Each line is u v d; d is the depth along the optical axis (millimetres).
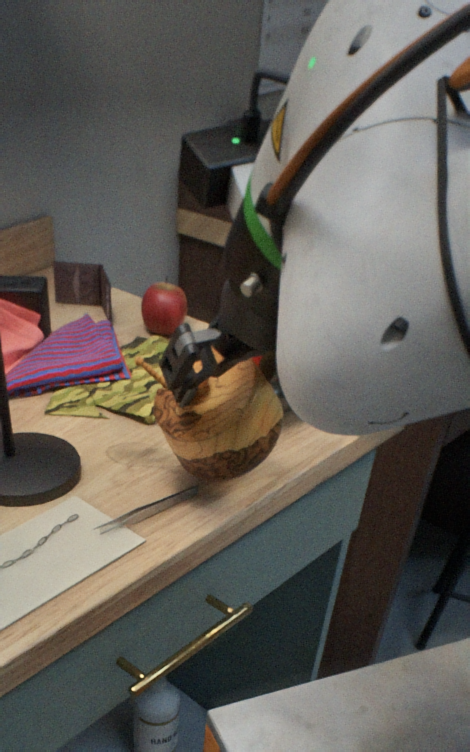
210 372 621
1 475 763
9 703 651
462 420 1242
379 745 602
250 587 858
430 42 245
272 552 852
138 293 1391
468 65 311
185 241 1386
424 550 2110
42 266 1203
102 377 919
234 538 752
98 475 784
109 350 927
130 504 747
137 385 904
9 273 1168
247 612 783
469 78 311
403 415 358
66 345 959
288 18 1308
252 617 1244
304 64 383
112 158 1208
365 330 330
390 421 367
